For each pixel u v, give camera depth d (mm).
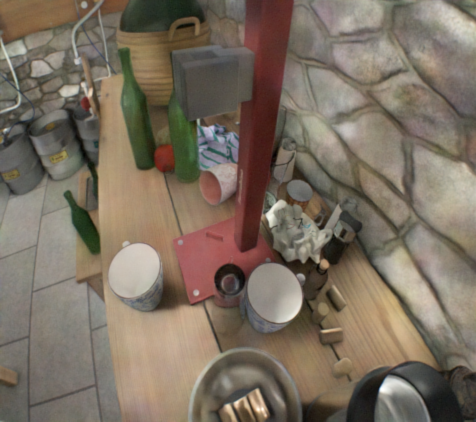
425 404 205
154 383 362
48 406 870
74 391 933
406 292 446
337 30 447
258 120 310
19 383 901
